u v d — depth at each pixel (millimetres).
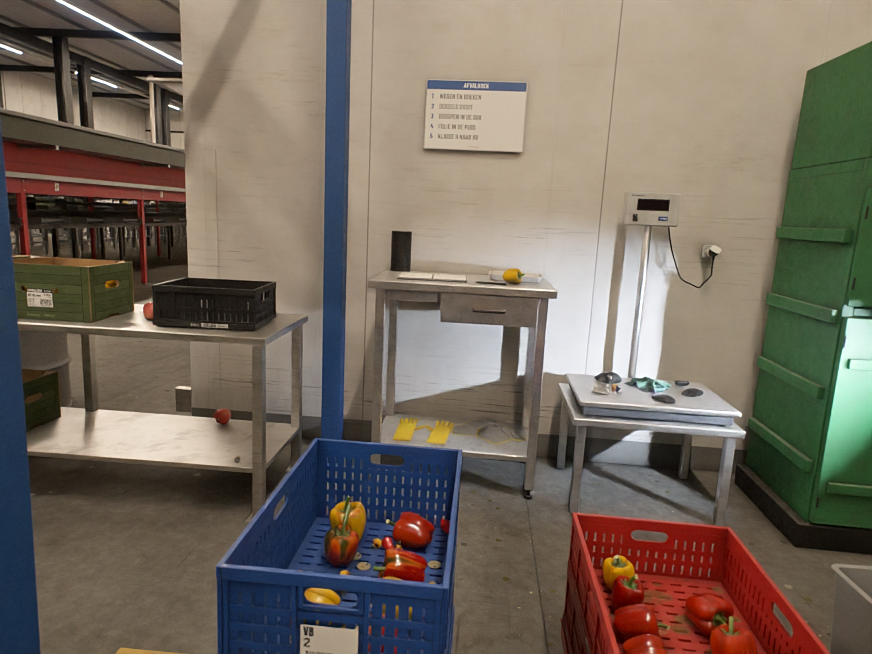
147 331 2265
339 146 2664
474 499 2645
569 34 2781
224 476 2756
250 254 3101
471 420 3070
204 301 2326
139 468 2802
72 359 4621
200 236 3108
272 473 2808
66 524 2302
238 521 2372
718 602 1352
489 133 2865
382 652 1092
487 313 2521
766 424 2748
